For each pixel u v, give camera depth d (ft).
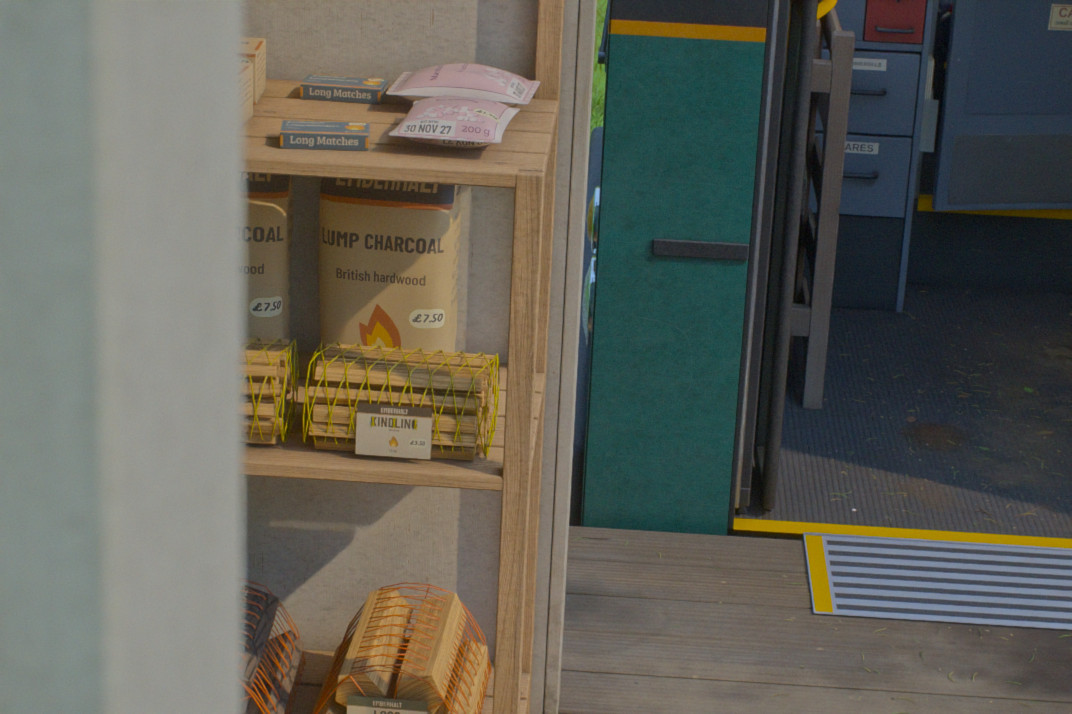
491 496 11.332
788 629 12.853
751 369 13.978
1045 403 16.481
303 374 10.807
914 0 17.462
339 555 11.477
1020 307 18.568
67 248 0.997
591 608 12.991
